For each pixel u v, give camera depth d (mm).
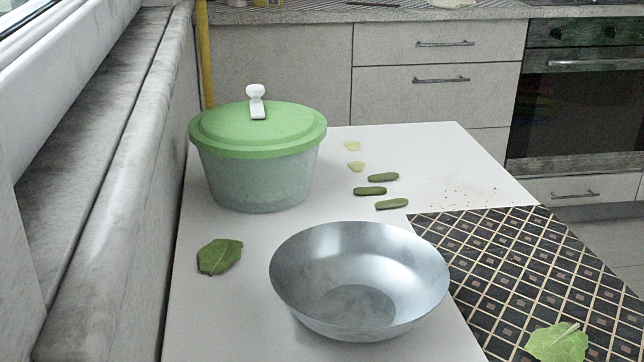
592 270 805
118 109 601
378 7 1817
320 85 1865
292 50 1797
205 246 829
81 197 427
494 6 1856
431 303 676
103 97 635
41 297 313
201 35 1419
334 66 1843
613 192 2261
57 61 521
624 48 1973
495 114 2017
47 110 485
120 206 416
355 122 1945
